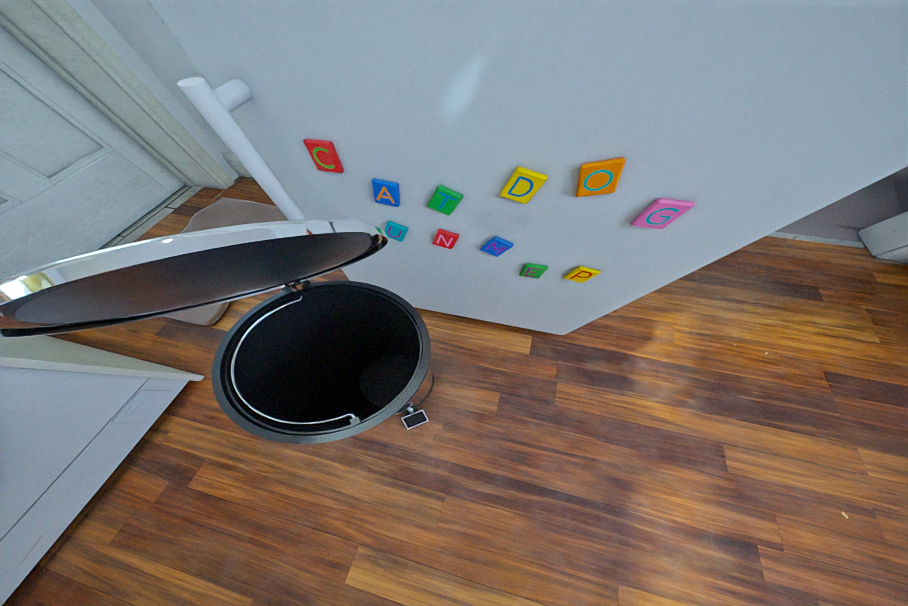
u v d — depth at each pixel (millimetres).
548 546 502
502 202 298
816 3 130
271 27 190
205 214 997
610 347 706
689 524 514
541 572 484
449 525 522
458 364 692
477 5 157
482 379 670
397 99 218
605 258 351
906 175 1050
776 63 152
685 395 638
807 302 763
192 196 1094
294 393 327
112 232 955
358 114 238
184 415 643
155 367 633
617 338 719
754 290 788
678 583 472
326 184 335
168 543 518
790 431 593
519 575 482
